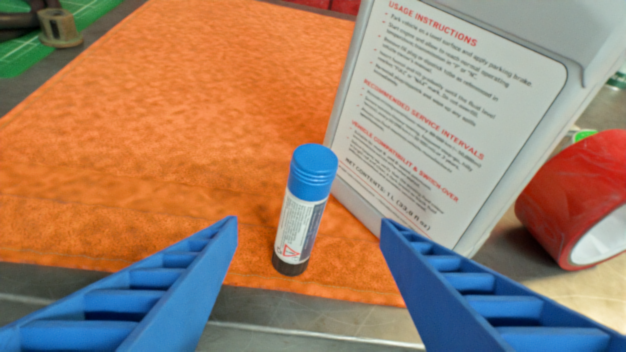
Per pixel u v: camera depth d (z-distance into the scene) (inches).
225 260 5.20
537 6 6.18
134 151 12.31
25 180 10.52
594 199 9.82
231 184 11.96
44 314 2.75
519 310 3.14
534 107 6.72
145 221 10.20
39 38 16.69
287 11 26.98
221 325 8.59
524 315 3.14
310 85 18.45
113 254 9.24
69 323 2.62
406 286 4.57
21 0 20.02
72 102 13.75
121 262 9.11
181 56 18.29
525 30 6.42
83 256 9.04
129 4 22.76
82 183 10.83
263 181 12.35
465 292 3.67
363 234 11.34
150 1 23.40
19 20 15.77
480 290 3.67
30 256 8.78
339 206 12.11
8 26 15.52
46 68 15.49
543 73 6.44
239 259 9.82
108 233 9.68
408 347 9.02
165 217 10.44
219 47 19.94
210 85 16.61
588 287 11.58
